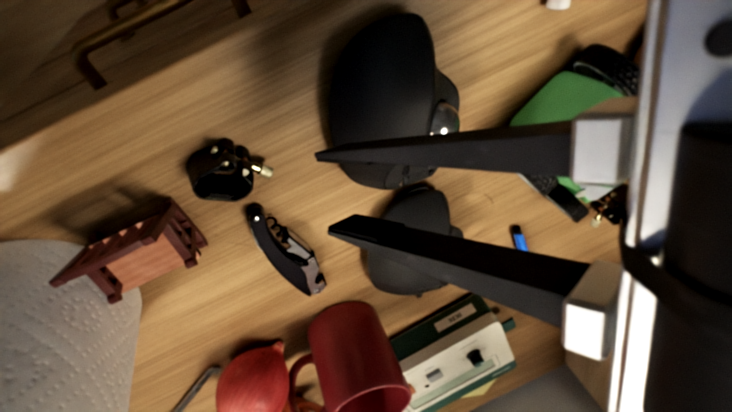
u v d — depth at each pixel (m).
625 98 0.109
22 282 0.246
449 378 0.492
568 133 0.102
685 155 0.071
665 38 0.072
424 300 0.459
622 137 0.092
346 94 0.248
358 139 0.261
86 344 0.241
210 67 0.242
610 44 0.318
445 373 0.481
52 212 0.268
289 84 0.263
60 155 0.248
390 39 0.238
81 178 0.260
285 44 0.247
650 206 0.083
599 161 0.096
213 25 0.340
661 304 0.082
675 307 0.075
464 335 0.446
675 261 0.075
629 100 0.105
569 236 0.467
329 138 0.296
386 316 0.456
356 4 0.245
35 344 0.221
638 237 0.087
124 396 0.258
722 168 0.063
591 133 0.095
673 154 0.077
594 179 0.098
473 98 0.311
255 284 0.364
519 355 0.629
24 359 0.212
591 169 0.098
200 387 0.425
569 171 0.105
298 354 0.451
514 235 0.424
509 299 0.131
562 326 0.118
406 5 0.254
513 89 0.317
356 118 0.252
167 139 0.261
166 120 0.253
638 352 0.094
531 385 0.729
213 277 0.344
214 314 0.372
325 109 0.281
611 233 0.490
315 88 0.269
